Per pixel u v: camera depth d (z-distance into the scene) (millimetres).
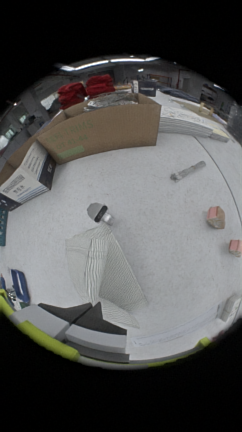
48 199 264
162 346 89
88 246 119
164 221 212
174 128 292
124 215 225
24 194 234
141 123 210
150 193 236
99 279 98
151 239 203
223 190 219
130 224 217
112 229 217
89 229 222
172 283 167
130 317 116
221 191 219
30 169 182
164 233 204
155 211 221
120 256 195
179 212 214
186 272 170
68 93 469
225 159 260
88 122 189
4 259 209
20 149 236
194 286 155
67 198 256
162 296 160
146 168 261
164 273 177
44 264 201
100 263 110
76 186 265
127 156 283
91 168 281
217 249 173
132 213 225
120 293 169
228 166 247
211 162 256
